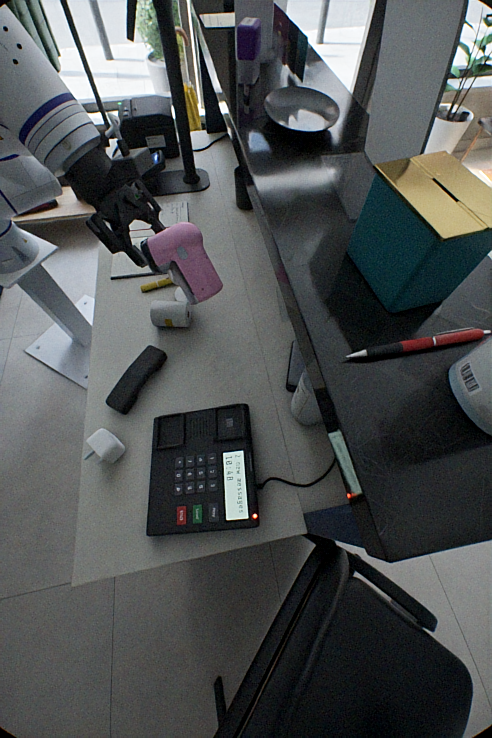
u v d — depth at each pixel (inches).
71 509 45.94
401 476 8.27
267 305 27.36
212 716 35.19
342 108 19.32
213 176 37.82
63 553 43.15
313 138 17.48
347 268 12.23
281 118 18.39
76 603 40.36
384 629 25.87
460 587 40.99
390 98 12.73
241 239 31.85
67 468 48.93
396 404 9.31
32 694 36.13
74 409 53.97
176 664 37.36
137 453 20.90
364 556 42.73
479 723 34.38
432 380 9.71
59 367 57.68
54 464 49.25
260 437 21.41
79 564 17.73
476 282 11.81
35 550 43.37
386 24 11.94
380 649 25.24
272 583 41.25
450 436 8.81
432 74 9.91
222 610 39.86
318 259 12.49
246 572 41.88
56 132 14.73
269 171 15.80
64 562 42.62
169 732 34.58
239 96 20.31
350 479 8.88
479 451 8.59
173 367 24.26
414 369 9.91
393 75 12.18
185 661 37.48
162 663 37.42
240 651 37.89
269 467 20.39
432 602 40.20
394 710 23.45
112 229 18.69
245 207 33.97
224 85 21.18
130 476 20.15
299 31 19.76
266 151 16.80
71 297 67.11
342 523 11.49
